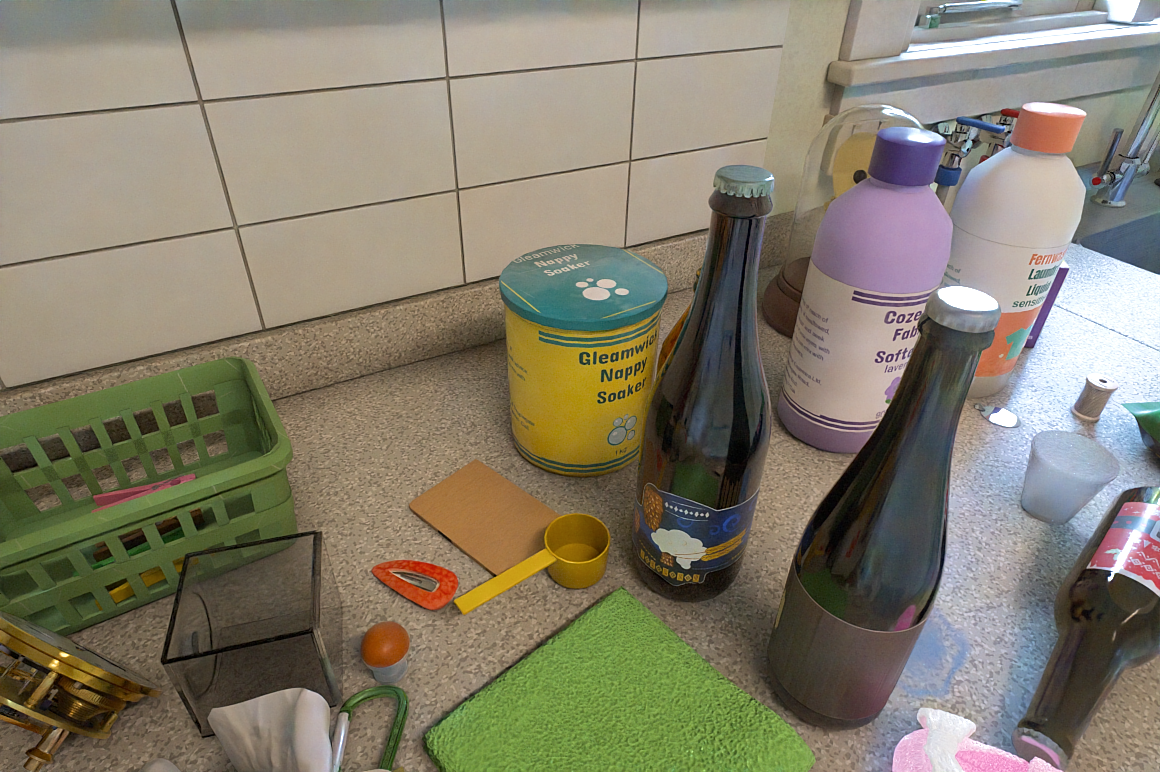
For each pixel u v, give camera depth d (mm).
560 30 646
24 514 530
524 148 689
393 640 425
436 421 660
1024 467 622
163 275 583
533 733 404
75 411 518
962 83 954
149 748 406
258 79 546
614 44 680
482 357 752
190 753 404
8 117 483
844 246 537
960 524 564
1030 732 397
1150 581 441
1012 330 657
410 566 511
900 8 826
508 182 701
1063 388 724
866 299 542
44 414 508
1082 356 776
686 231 852
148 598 478
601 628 457
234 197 580
